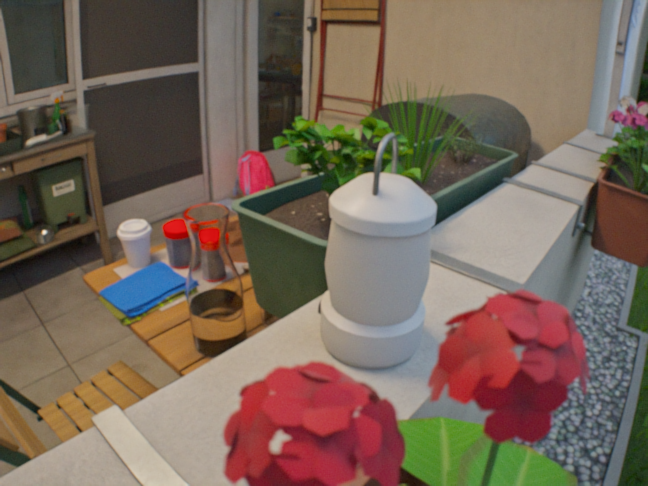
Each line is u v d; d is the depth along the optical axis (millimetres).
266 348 365
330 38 2172
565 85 1508
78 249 2615
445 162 837
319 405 90
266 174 3181
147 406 297
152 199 2922
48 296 2121
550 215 654
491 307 104
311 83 2361
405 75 1978
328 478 81
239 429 94
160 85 2670
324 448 84
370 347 331
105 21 2327
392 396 319
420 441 179
